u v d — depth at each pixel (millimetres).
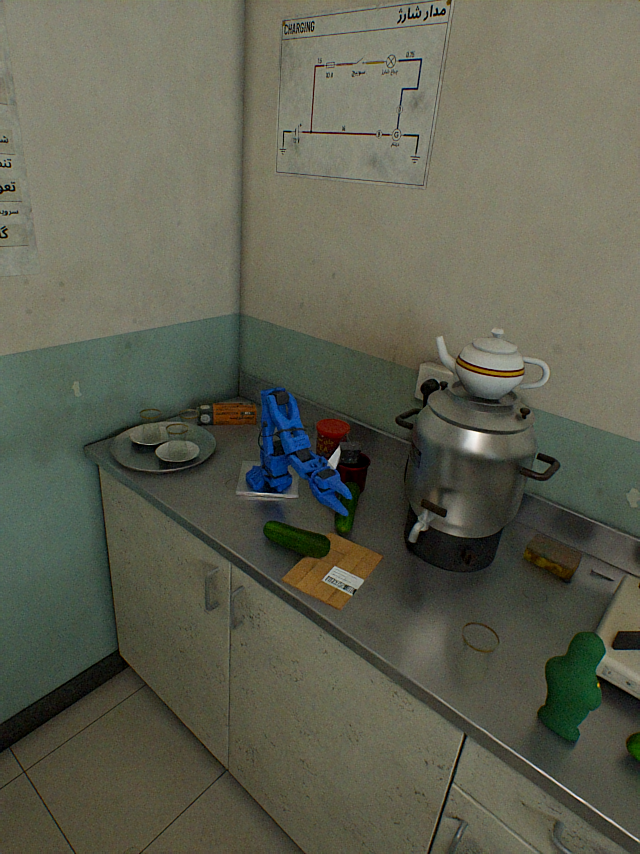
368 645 864
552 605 979
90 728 1602
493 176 1049
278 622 1062
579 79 913
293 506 1202
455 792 861
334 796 1106
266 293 1553
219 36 1299
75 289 1240
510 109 996
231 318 1636
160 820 1395
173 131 1292
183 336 1521
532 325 1080
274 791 1278
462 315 1173
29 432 1272
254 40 1332
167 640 1444
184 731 1616
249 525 1127
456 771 846
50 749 1538
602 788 685
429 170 1130
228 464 1347
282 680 1113
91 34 1088
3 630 1400
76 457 1391
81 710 1652
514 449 914
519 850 804
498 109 1009
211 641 1276
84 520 1476
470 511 955
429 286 1205
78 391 1332
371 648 859
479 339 938
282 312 1531
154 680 1589
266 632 1102
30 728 1572
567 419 1085
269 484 1258
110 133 1182
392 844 1017
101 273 1275
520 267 1063
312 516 1173
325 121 1262
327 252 1366
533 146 988
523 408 933
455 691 799
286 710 1136
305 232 1395
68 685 1628
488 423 909
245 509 1178
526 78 964
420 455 985
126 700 1693
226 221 1500
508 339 1120
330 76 1220
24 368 1212
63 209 1161
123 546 1462
